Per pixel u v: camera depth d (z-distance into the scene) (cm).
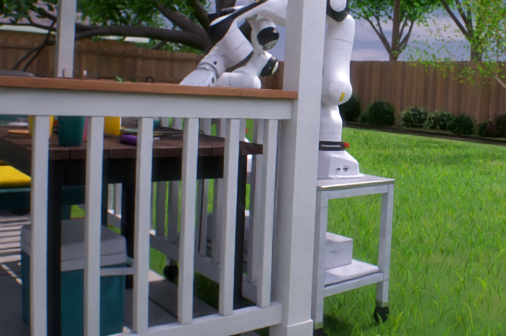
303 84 196.5
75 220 231.1
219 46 217.0
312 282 218.5
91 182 154.6
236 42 216.4
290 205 197.4
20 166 180.5
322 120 237.5
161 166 181.7
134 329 166.2
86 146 164.5
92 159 154.5
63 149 155.8
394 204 517.8
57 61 380.5
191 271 175.8
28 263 210.8
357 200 495.3
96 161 155.2
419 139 1230.7
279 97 190.7
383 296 244.9
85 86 149.7
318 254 216.7
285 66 200.8
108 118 195.4
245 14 219.0
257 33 273.0
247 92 182.6
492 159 915.1
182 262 174.4
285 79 200.7
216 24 213.4
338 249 244.1
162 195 275.0
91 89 150.9
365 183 233.0
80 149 158.8
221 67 219.0
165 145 180.8
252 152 196.2
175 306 247.9
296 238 198.0
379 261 245.9
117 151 165.9
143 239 165.2
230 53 217.4
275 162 194.2
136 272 165.1
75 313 199.4
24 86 139.7
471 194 587.6
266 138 192.7
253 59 307.0
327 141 237.2
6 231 341.4
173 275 282.9
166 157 182.7
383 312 246.3
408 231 408.7
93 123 154.2
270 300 209.2
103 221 272.3
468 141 1329.8
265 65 308.0
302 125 197.2
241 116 184.4
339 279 228.1
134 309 166.1
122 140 179.7
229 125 182.8
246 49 219.0
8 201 243.5
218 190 236.6
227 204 183.1
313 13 197.5
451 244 371.0
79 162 164.8
